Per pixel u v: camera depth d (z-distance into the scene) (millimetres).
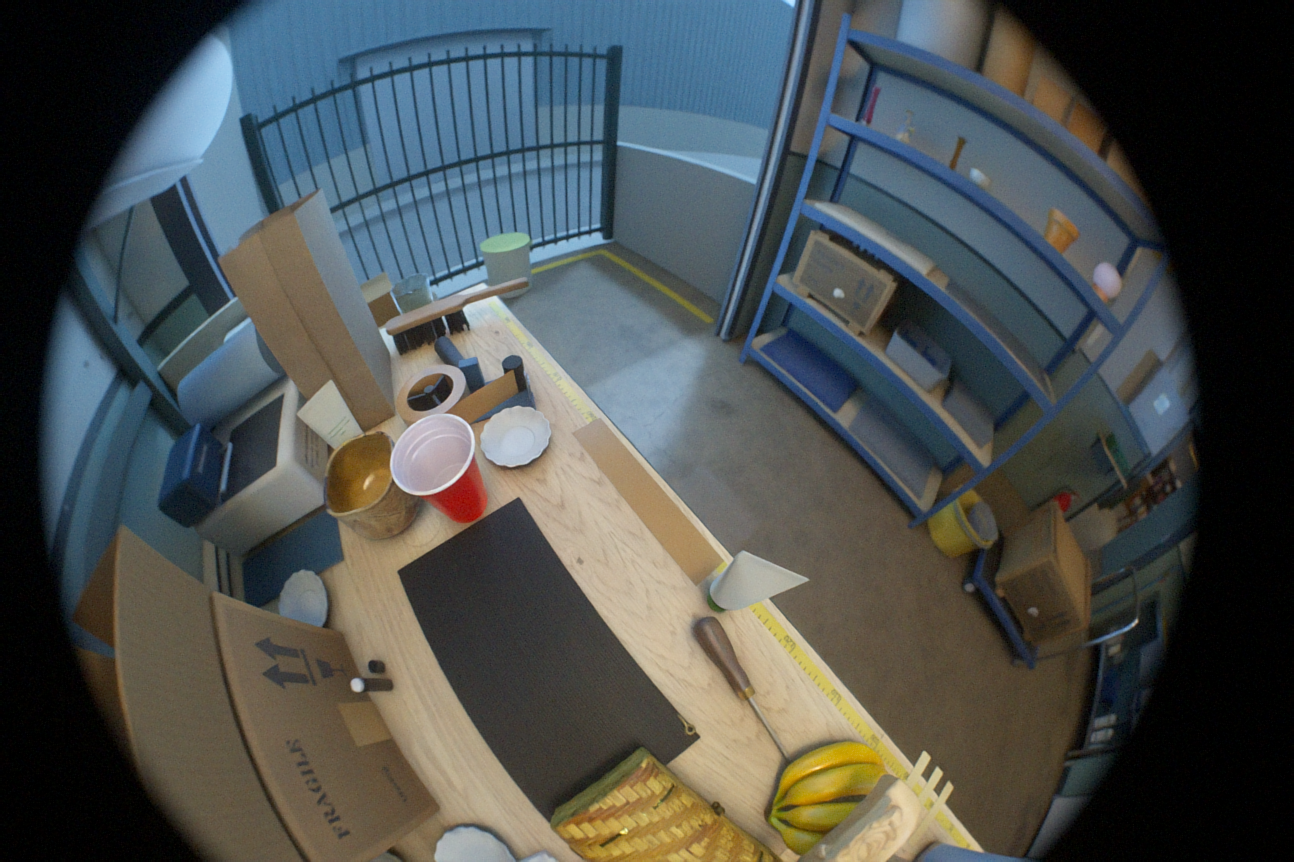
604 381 1726
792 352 1743
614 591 362
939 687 871
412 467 336
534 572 363
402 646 300
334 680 220
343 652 268
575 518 408
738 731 275
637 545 393
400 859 142
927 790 181
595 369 1772
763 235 1403
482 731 259
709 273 2149
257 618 166
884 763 226
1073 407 899
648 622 344
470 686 285
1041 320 617
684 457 1499
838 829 138
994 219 607
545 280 2286
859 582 1190
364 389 411
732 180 1570
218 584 267
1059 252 318
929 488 1310
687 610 353
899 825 105
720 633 316
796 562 1245
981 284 819
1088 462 839
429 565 354
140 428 185
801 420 1672
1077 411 872
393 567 350
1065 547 639
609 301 2149
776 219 1363
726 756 259
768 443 1571
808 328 1790
